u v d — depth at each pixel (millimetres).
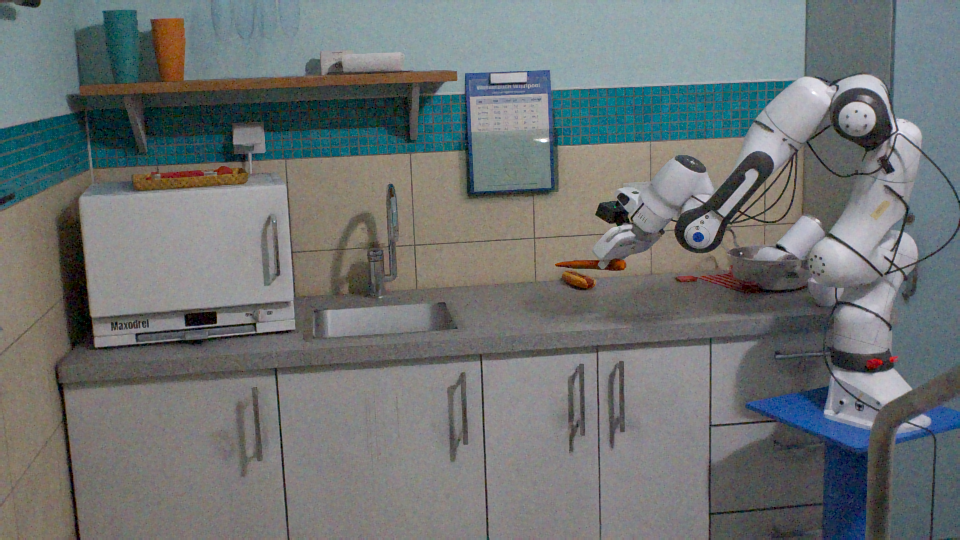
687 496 2681
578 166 3067
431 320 2889
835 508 2419
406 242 3044
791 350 2646
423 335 2556
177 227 2497
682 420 2643
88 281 2474
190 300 2532
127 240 2477
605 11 3000
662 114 3070
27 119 2326
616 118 3057
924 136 2654
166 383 2468
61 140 2602
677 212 2440
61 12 2687
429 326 2892
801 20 3074
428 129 2995
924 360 2762
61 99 2634
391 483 2578
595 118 3048
